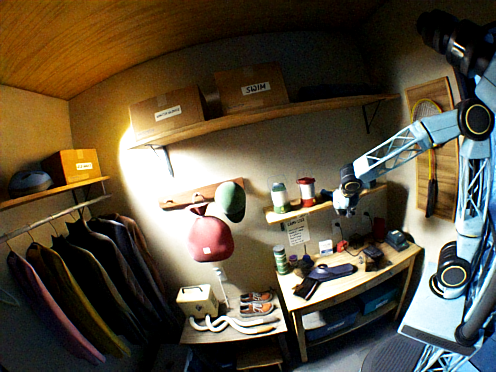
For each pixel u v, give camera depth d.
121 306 0.546
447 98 0.506
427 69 0.571
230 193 0.939
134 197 1.032
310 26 0.923
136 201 1.036
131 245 0.852
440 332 0.212
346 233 1.182
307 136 1.069
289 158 1.078
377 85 0.875
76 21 0.364
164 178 1.034
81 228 0.636
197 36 0.851
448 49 0.173
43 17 0.230
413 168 0.872
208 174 1.052
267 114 0.826
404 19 0.548
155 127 0.737
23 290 0.256
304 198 0.934
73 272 0.534
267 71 0.751
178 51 0.937
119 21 0.505
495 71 0.093
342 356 0.832
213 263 1.129
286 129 1.054
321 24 0.899
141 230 1.062
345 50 1.012
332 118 1.067
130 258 0.808
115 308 0.535
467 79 0.403
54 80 0.602
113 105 0.942
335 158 1.102
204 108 0.834
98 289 0.524
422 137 0.356
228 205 0.951
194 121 0.752
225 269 1.142
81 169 0.769
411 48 0.608
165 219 1.066
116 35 0.582
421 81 0.640
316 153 1.087
